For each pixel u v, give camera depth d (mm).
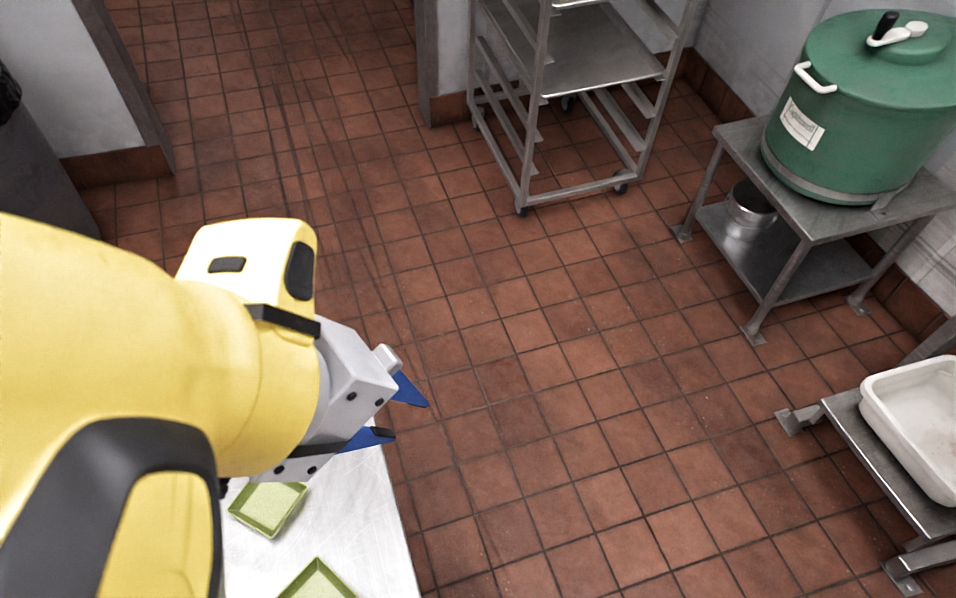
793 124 1879
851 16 1885
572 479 1953
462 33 2615
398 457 1979
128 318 220
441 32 2582
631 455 2004
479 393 2117
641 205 2653
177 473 222
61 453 197
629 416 2083
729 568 1817
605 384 2150
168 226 2514
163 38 3240
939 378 1856
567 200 2661
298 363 307
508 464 1975
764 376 2186
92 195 2598
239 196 2621
